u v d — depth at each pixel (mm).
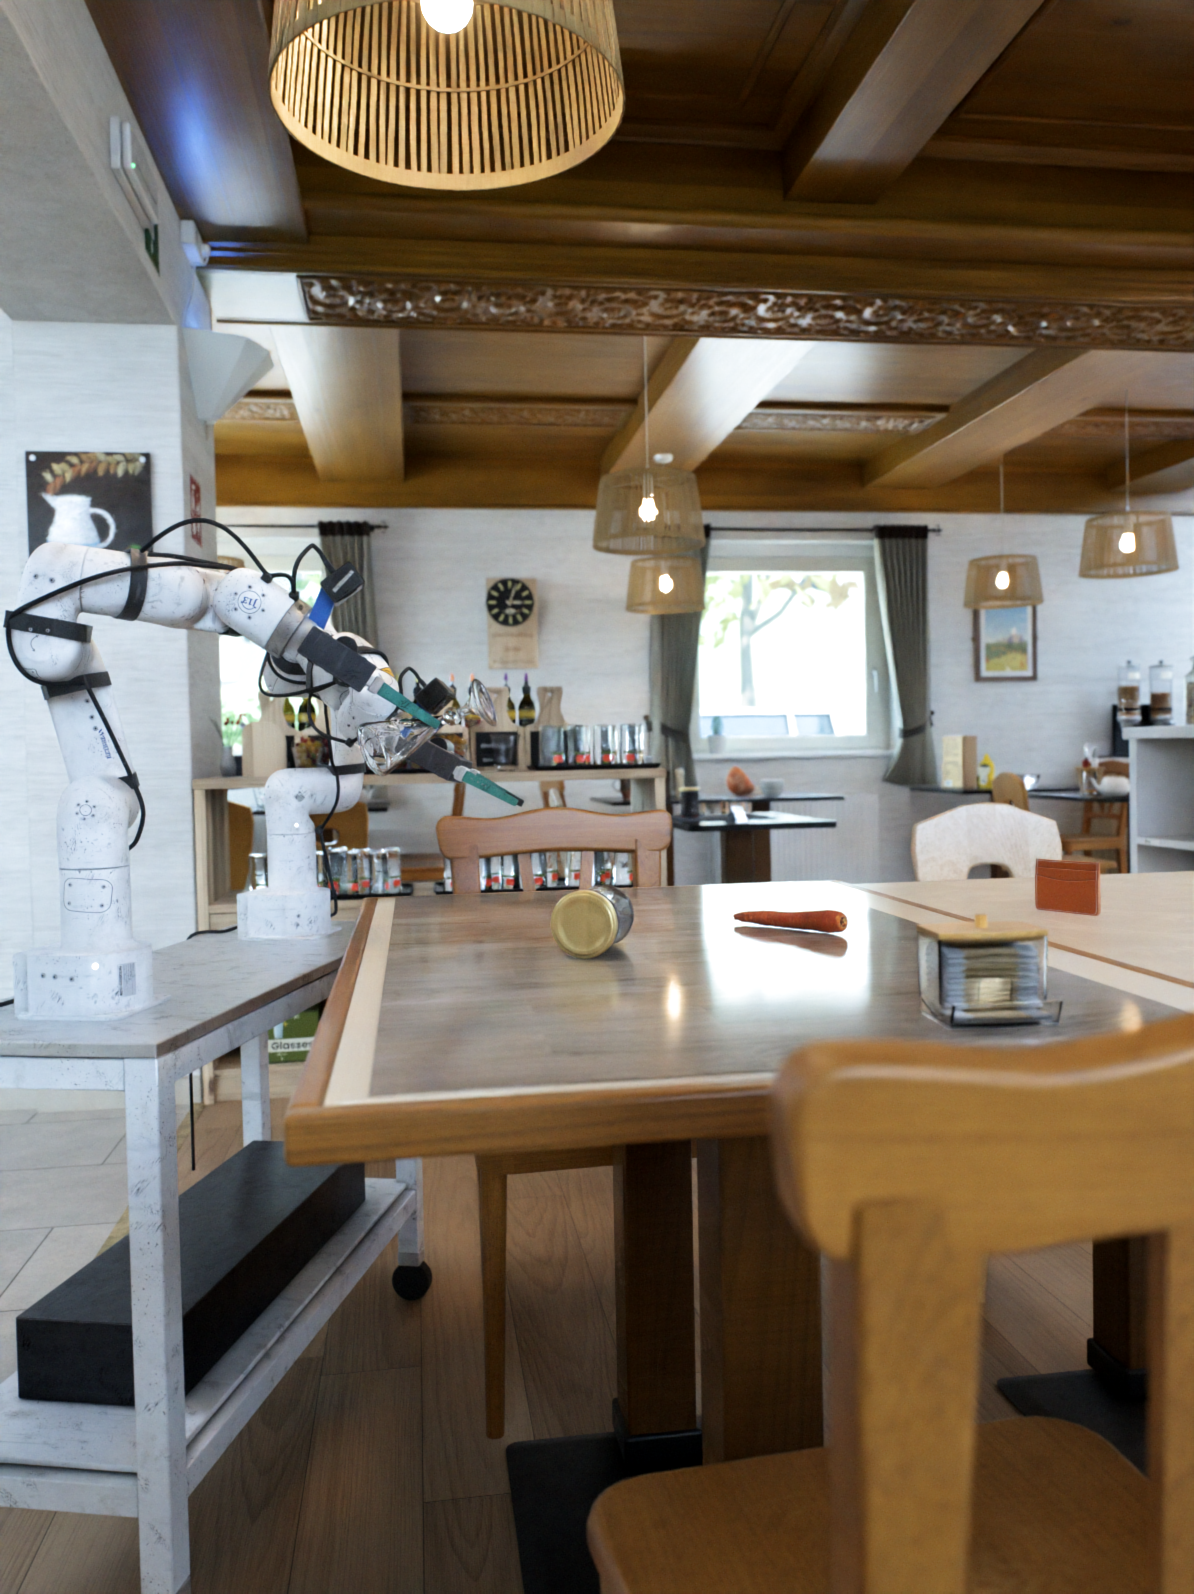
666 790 6473
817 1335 1105
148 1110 1272
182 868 3460
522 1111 771
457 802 5848
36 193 2616
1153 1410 465
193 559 1461
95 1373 1434
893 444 6675
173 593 1424
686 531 4339
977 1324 429
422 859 6327
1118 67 3396
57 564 1401
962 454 6376
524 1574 1430
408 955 1341
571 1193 2695
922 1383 427
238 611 1446
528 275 3811
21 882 3444
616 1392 1850
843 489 7131
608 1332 2043
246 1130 2208
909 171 3799
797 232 3730
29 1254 2421
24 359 3364
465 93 1642
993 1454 897
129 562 1424
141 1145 1274
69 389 3383
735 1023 971
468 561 6849
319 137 1554
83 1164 2961
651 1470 1620
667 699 6972
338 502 6706
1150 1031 435
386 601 6788
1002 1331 2017
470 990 1132
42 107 2275
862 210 3779
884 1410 425
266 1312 1667
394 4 1603
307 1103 779
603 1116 778
